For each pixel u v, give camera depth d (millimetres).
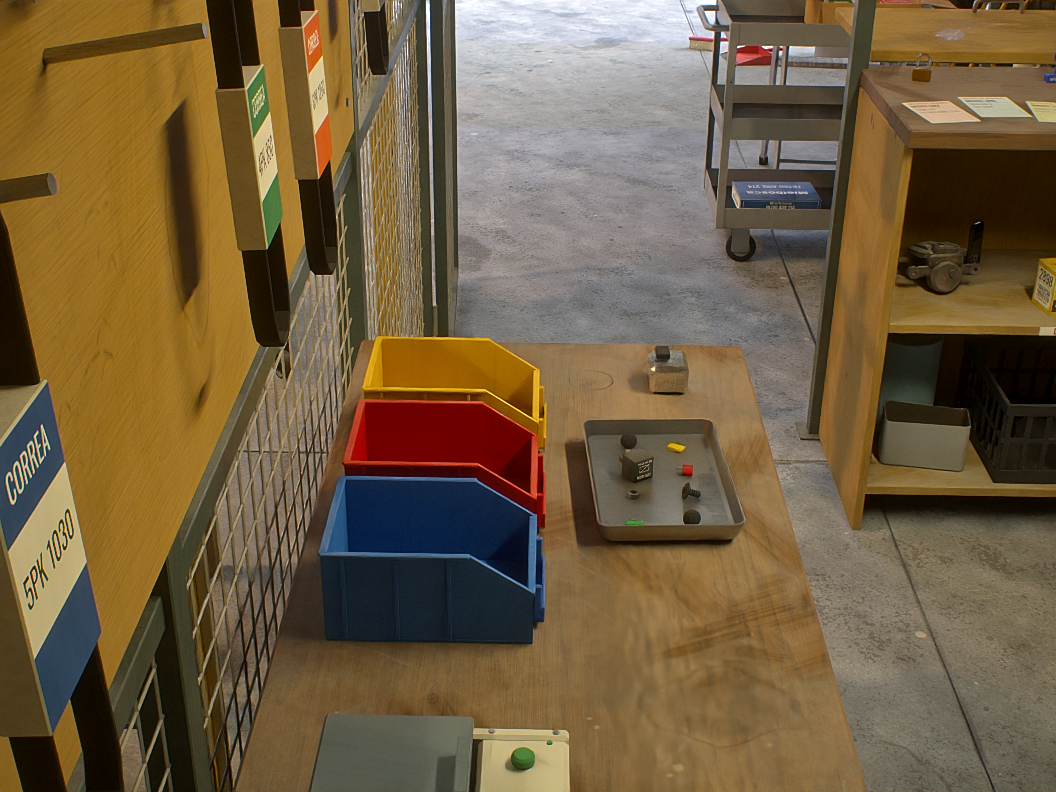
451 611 1326
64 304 727
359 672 1303
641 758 1202
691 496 1572
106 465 802
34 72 679
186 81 967
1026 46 3252
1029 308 3028
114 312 813
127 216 835
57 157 713
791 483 3371
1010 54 3210
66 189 727
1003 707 2639
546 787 1029
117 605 828
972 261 3178
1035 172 3259
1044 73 3136
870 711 2626
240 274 1150
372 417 1581
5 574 510
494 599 1319
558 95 6499
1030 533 3182
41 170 691
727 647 1341
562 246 4767
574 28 7753
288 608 1391
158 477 913
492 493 1425
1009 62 3218
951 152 3241
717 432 1725
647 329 4164
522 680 1294
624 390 1825
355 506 1435
